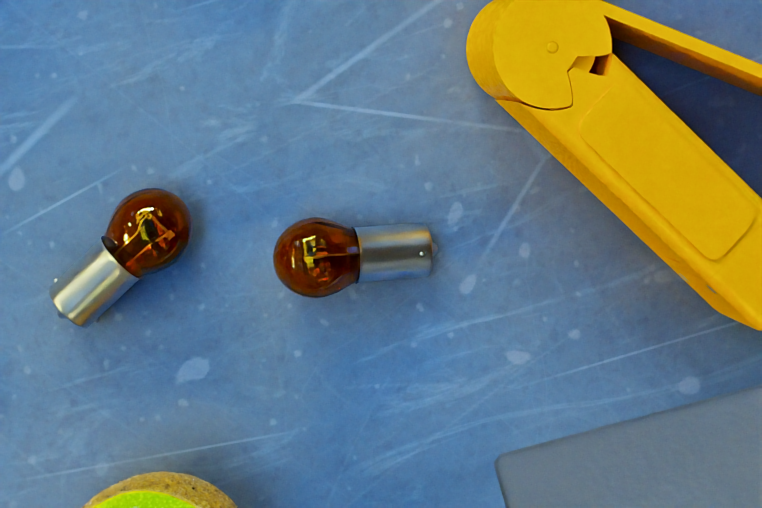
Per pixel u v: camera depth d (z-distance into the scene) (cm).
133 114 40.4
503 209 42.1
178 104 40.5
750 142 42.8
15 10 39.7
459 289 42.2
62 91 40.1
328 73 41.0
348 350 42.0
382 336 42.0
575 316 42.7
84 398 41.1
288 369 41.8
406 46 41.2
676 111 42.4
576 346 42.8
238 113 40.8
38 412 41.0
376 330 42.0
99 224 40.6
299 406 42.0
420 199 41.7
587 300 42.7
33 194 40.3
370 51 41.0
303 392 41.9
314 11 40.7
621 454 7.3
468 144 41.7
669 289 43.0
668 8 42.0
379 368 42.1
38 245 40.5
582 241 42.5
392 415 42.3
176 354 41.3
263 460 42.0
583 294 42.7
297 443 42.1
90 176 40.5
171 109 40.5
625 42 41.9
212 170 40.9
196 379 41.5
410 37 41.1
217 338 41.4
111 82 40.2
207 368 41.5
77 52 40.0
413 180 41.6
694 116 42.5
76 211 40.5
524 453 7.5
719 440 7.2
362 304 41.9
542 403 42.9
